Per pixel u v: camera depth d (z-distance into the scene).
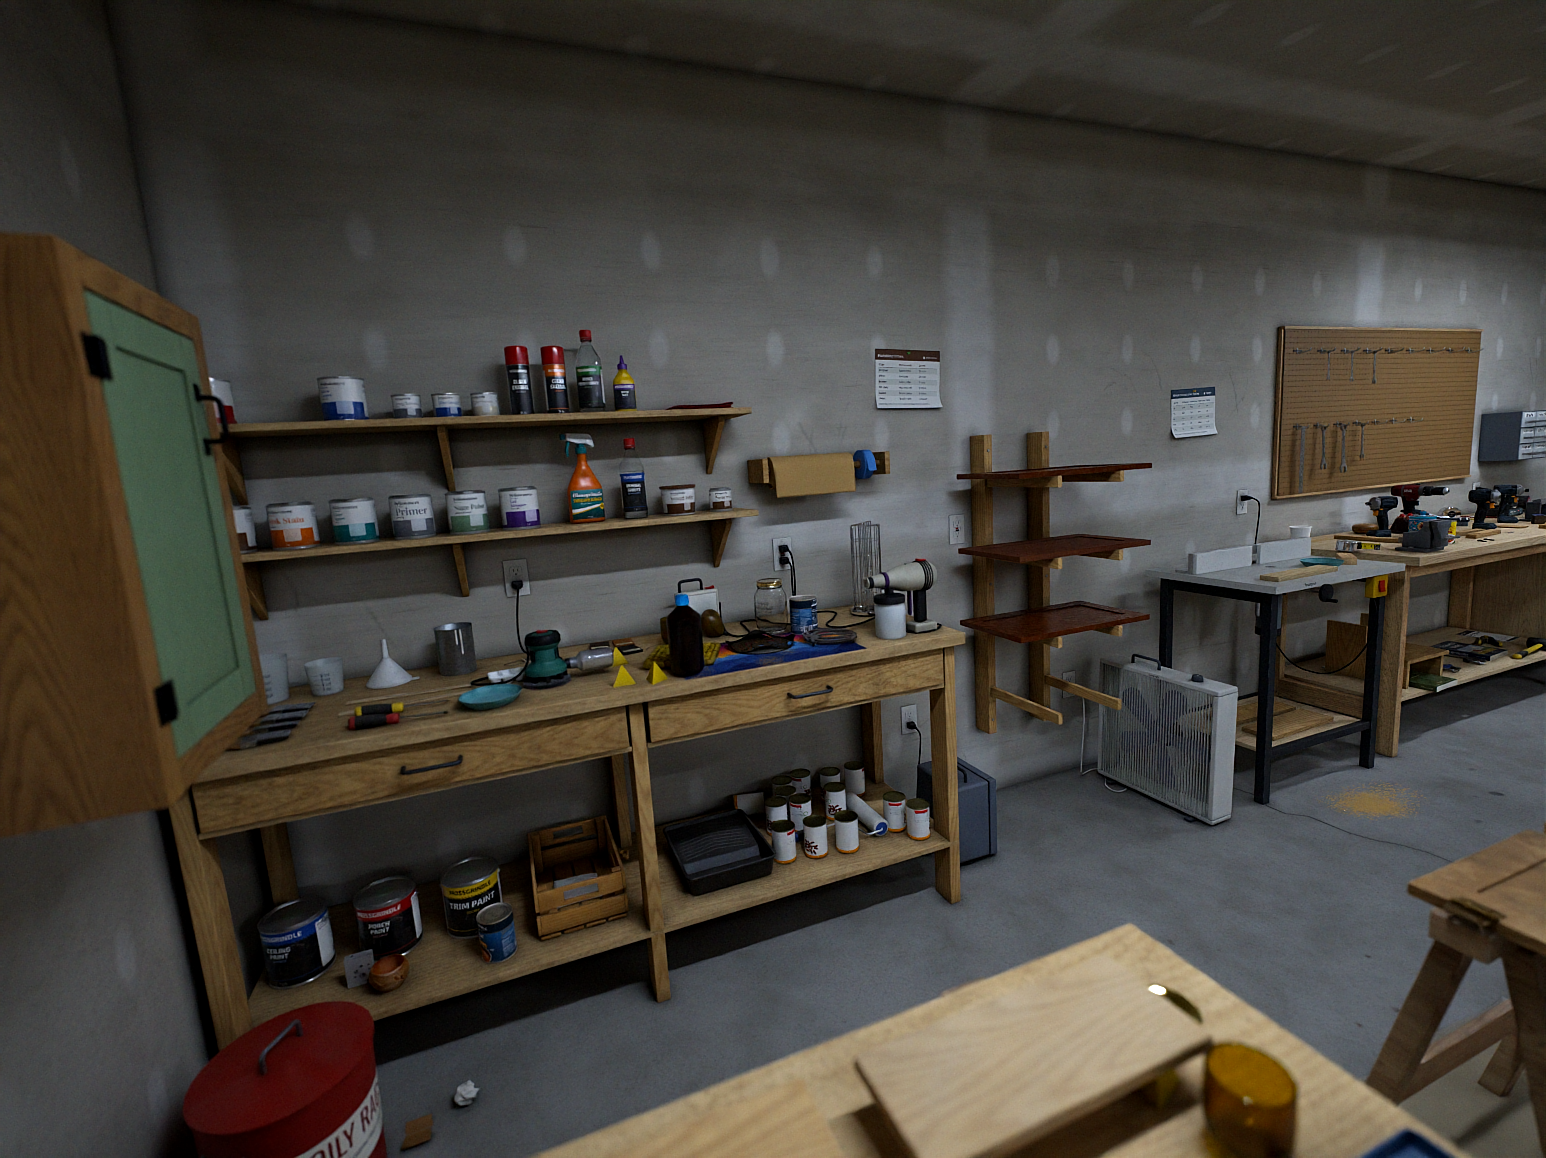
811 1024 1.832
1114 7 2.075
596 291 2.200
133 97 1.747
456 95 2.000
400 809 2.165
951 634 2.127
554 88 2.090
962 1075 0.725
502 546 2.185
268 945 1.756
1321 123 2.952
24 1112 1.023
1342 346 3.492
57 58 1.460
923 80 2.412
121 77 1.735
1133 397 3.064
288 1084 1.329
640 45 2.112
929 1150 0.649
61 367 0.818
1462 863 1.128
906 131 2.524
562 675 1.870
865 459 2.452
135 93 1.748
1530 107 2.927
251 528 1.830
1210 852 2.477
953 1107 0.691
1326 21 2.216
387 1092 1.708
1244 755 3.208
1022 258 2.769
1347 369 3.526
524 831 2.313
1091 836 2.626
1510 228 3.942
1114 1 2.047
